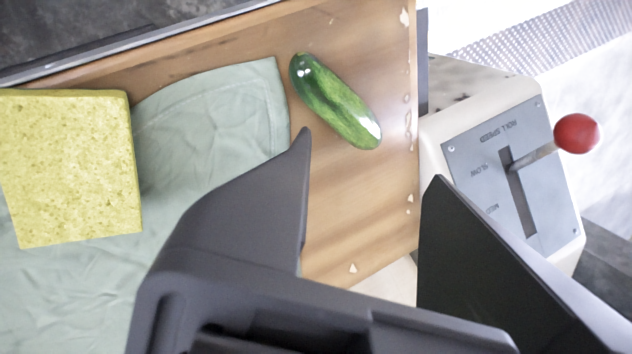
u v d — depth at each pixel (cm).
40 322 23.0
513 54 170.4
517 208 34.7
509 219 34.2
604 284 67.1
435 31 141.7
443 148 31.4
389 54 25.8
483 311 9.2
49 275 21.8
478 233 10.2
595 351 6.6
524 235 34.9
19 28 83.3
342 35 23.3
